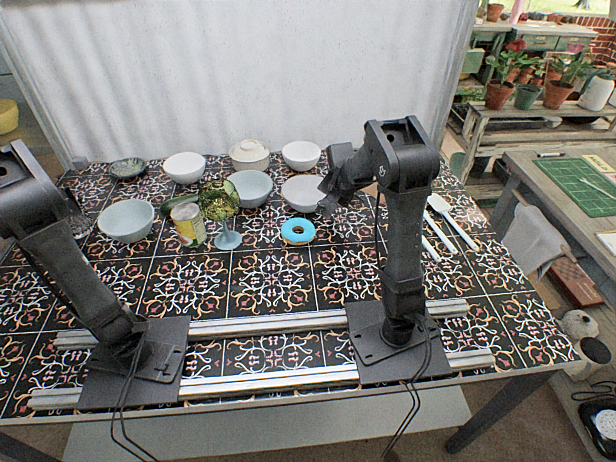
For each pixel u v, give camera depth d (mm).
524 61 1573
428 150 526
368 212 1071
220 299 828
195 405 648
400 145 586
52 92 1081
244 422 1166
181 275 881
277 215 1056
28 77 997
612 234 1045
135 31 993
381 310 768
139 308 806
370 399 1227
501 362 715
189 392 637
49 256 473
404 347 692
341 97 1202
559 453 1284
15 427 1327
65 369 692
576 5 10567
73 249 496
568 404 1228
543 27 2959
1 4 894
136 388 634
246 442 1120
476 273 895
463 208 1091
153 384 641
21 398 645
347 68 1136
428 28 1077
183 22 990
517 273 896
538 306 819
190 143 1258
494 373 701
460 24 1037
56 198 452
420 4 1020
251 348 737
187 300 825
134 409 640
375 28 1055
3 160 464
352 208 1084
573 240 1170
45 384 668
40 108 1062
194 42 1034
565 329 1456
